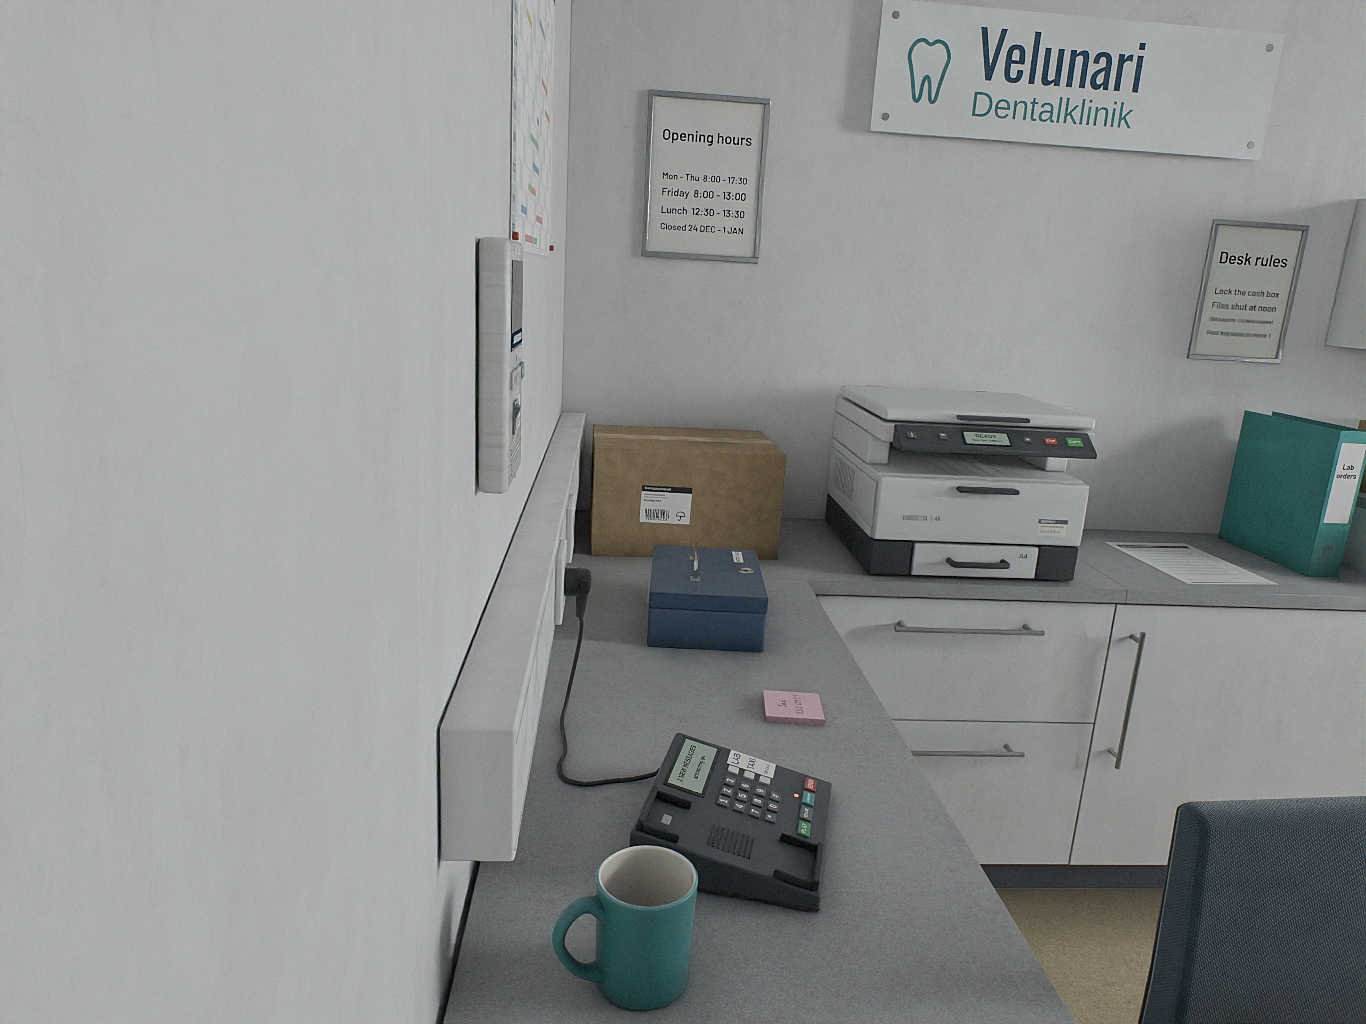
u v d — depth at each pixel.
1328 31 2.037
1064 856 1.982
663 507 1.816
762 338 2.109
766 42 1.953
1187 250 2.134
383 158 0.445
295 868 0.354
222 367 0.271
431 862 0.649
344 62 0.378
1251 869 0.732
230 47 0.268
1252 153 2.060
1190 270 2.147
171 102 0.234
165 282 0.235
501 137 0.879
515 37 0.944
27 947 0.188
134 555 0.224
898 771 1.084
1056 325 2.155
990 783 1.922
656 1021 0.701
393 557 0.498
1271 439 2.096
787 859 0.863
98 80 0.201
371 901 0.478
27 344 0.180
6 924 0.181
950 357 2.154
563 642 1.398
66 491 0.195
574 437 1.782
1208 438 2.255
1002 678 1.862
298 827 0.356
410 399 0.525
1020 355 2.166
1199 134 2.041
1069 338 2.165
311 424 0.353
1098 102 2.007
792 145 2.009
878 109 1.975
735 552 1.598
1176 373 2.207
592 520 1.808
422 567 0.578
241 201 0.280
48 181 0.185
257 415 0.299
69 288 0.194
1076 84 1.994
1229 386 2.225
